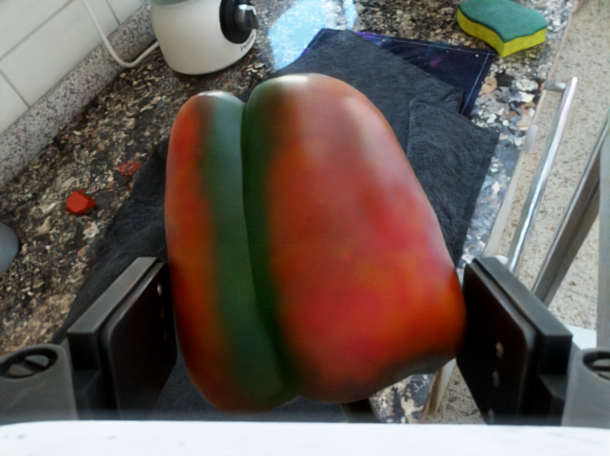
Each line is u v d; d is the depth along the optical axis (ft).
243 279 0.338
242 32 2.239
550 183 5.044
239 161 0.366
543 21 1.932
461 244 1.493
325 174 0.326
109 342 0.283
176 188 0.370
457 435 0.172
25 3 2.035
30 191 2.082
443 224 1.516
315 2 2.528
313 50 2.250
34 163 2.194
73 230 1.888
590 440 0.168
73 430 0.178
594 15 6.497
